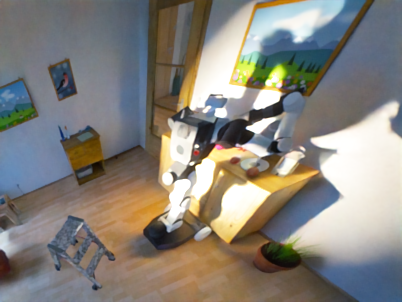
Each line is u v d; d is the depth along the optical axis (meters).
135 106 3.047
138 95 2.932
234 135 0.994
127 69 2.615
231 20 1.388
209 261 1.865
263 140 0.990
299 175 1.282
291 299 1.498
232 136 0.997
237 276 1.710
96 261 1.901
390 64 0.872
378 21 0.857
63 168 3.461
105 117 3.015
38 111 2.632
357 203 1.161
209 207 1.898
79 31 2.165
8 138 2.762
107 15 2.144
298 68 1.152
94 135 2.771
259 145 1.001
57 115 2.753
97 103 2.816
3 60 2.132
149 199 2.651
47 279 2.239
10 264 2.556
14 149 2.909
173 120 1.286
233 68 1.489
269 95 1.357
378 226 1.117
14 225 3.098
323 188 1.286
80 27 2.143
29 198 3.513
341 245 1.321
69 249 2.449
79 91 2.618
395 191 1.007
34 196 3.511
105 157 3.593
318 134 1.199
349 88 1.010
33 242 2.715
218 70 1.628
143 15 2.179
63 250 1.532
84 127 3.022
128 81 2.734
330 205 1.288
